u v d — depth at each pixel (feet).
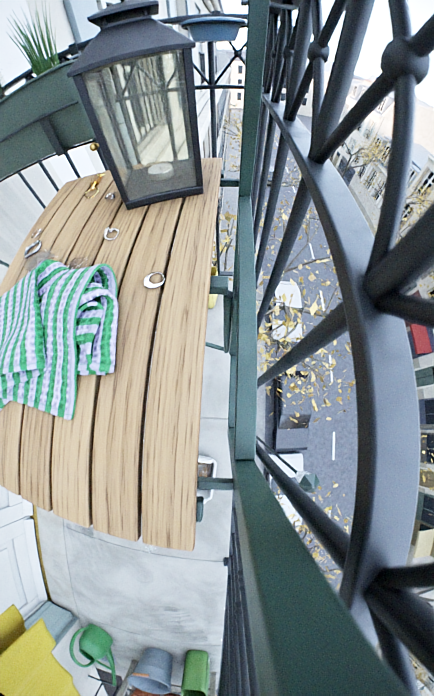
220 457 2.579
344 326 0.284
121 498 0.446
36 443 0.483
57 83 0.373
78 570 1.799
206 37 0.379
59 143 0.683
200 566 2.001
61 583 1.623
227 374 2.953
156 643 1.283
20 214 1.581
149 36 0.195
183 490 0.460
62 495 0.434
